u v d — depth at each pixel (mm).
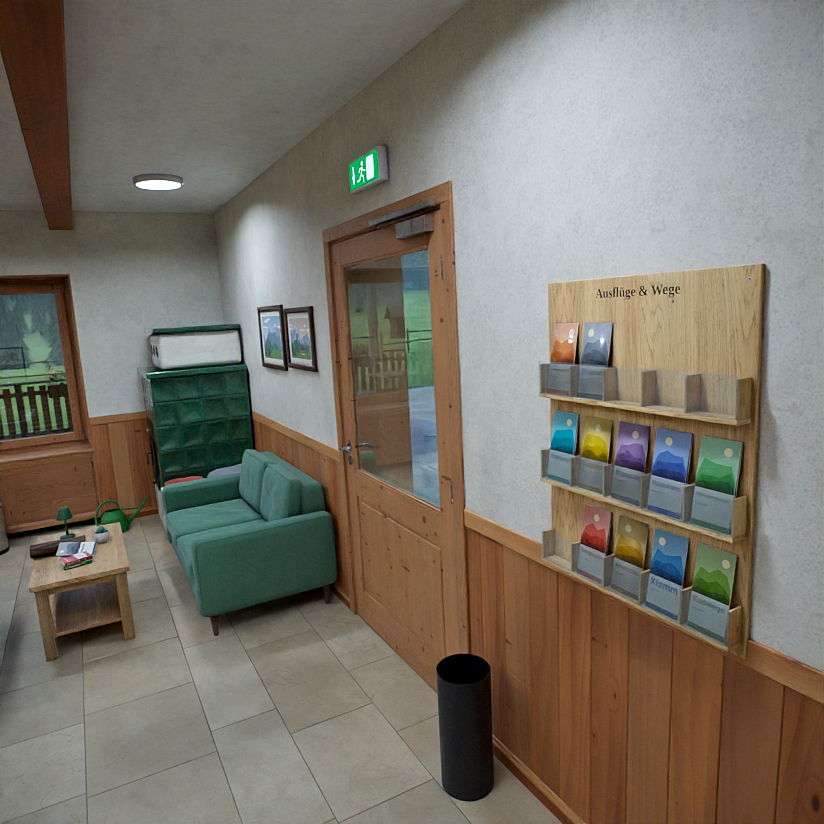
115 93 2608
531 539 2055
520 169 1878
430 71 2243
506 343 2049
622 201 1553
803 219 1173
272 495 3888
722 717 1477
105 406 5462
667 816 1672
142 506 5432
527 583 2111
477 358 2210
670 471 1482
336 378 3414
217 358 5171
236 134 3303
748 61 1225
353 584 3606
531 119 1807
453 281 2261
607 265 1623
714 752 1507
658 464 1514
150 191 4587
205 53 2273
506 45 1861
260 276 4569
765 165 1224
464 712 2139
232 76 2507
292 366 4063
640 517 1611
